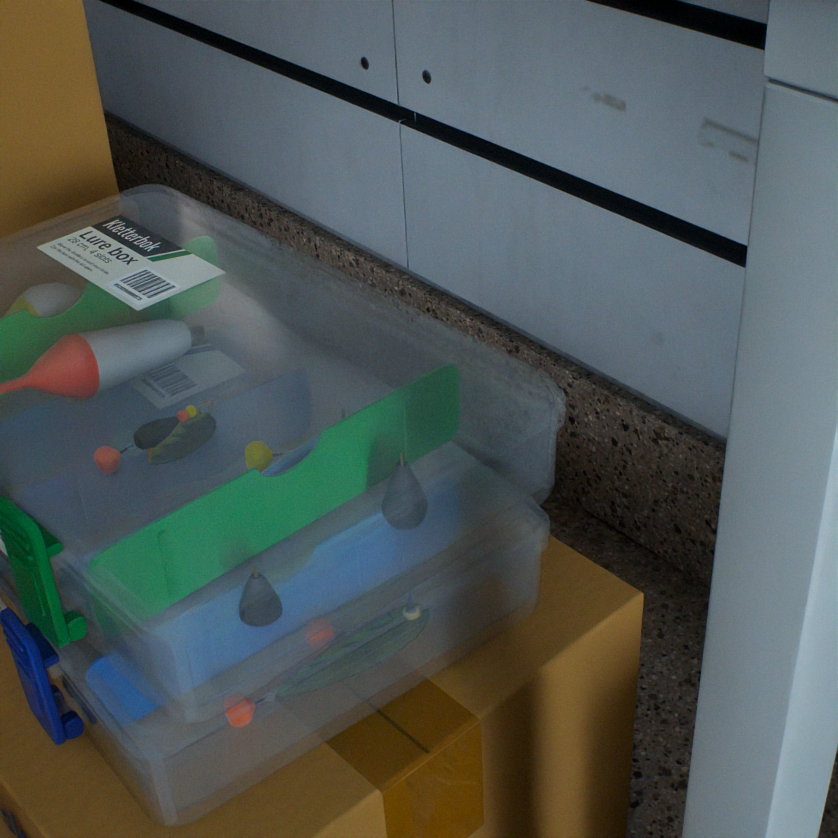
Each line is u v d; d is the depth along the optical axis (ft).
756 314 0.766
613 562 2.600
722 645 0.918
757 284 0.756
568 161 2.297
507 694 1.584
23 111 2.234
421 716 1.559
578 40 2.156
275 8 2.829
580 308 2.436
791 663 0.868
